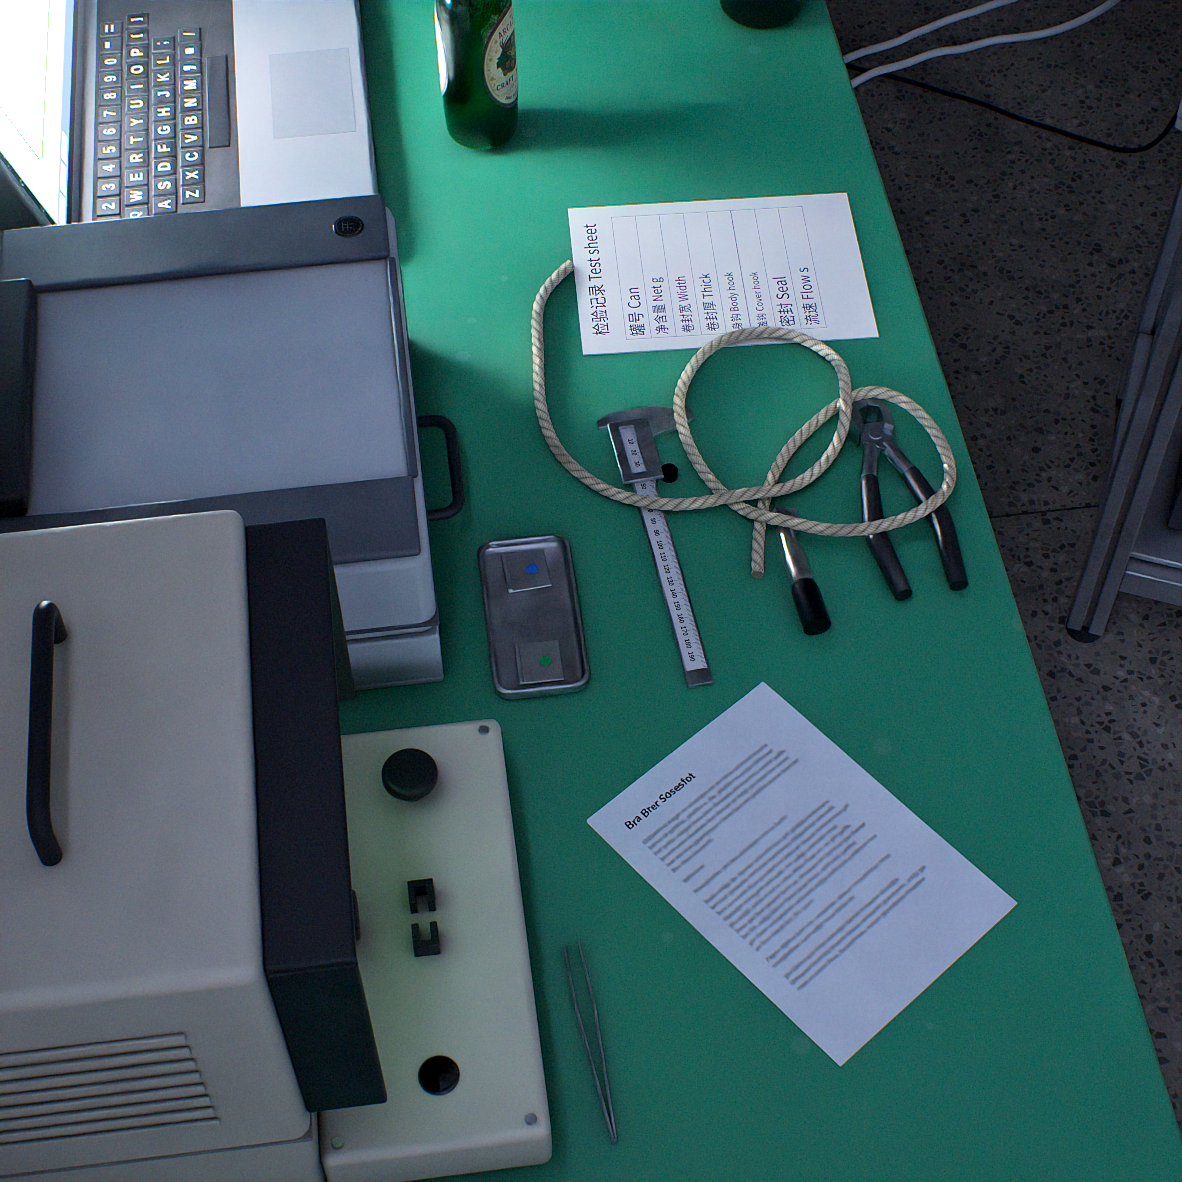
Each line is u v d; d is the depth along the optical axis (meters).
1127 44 2.875
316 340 1.277
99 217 1.506
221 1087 0.954
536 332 1.446
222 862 0.901
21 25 1.504
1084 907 1.185
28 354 1.248
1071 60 2.855
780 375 1.432
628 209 1.530
